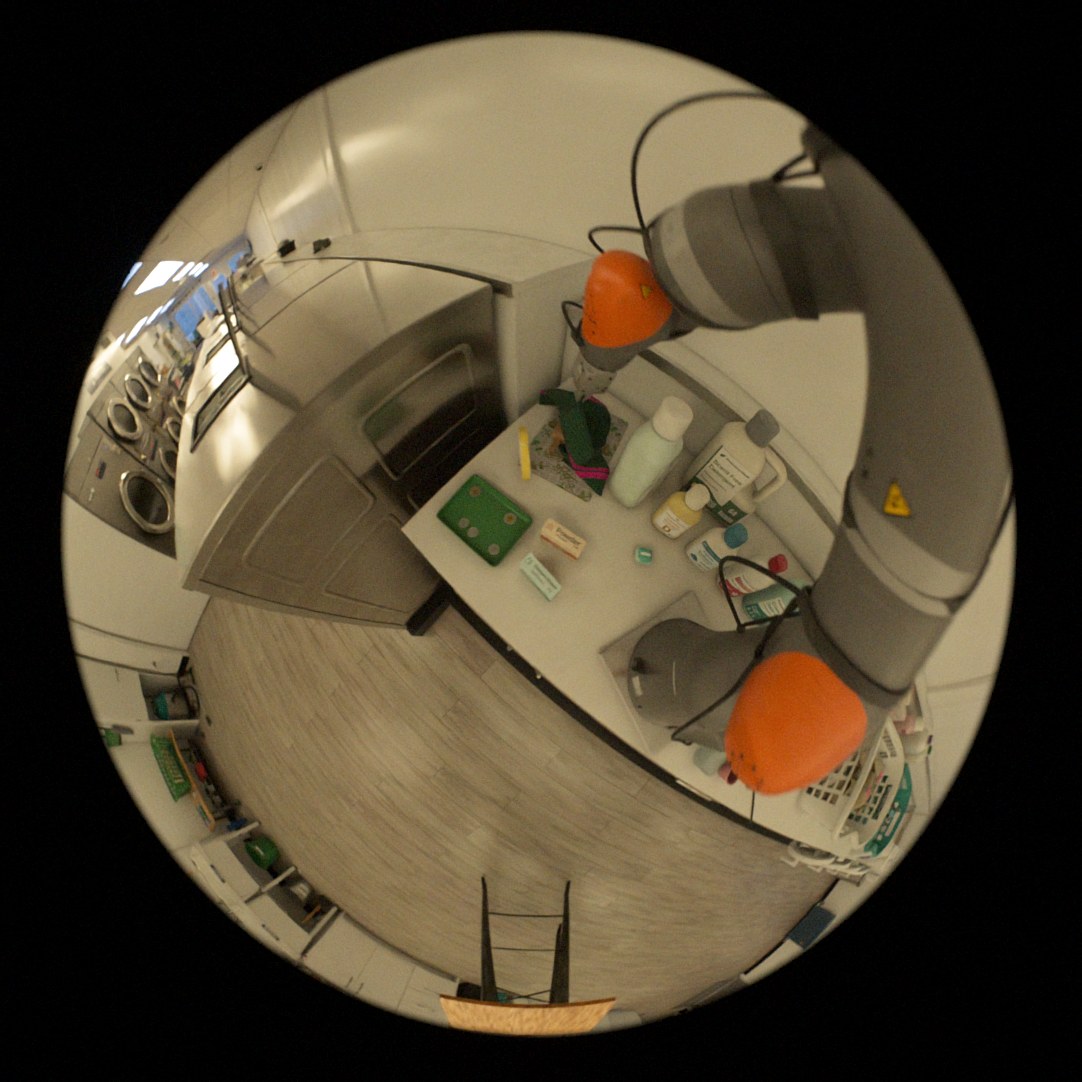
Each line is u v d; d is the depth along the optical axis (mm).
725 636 359
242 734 1040
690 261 136
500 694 1400
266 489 342
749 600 560
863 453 89
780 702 145
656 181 279
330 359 369
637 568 615
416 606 1264
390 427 529
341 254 690
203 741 853
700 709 328
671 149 182
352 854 865
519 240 587
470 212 596
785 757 123
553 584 531
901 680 56
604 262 247
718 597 597
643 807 1157
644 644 523
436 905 775
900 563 63
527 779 1232
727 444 495
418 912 710
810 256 67
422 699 1361
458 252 545
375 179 511
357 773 1142
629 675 514
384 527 724
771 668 174
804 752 109
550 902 858
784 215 54
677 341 612
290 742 1128
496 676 1433
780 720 139
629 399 762
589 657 548
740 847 925
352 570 701
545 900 867
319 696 1288
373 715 1296
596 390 518
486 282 482
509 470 685
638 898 839
